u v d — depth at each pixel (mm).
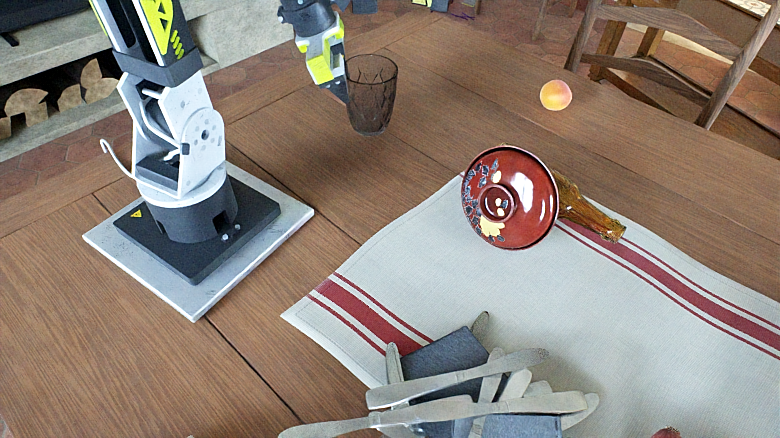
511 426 415
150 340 494
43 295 526
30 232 585
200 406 450
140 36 447
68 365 473
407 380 456
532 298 543
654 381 481
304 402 456
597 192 666
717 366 494
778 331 524
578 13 2788
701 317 533
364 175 674
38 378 463
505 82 849
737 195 671
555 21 2708
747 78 2357
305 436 407
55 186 639
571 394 448
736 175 700
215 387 463
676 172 700
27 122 1850
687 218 638
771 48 1567
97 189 639
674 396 471
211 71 2227
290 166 681
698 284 563
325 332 505
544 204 522
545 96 772
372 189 655
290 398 459
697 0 1806
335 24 607
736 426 453
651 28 2085
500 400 431
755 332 522
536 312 531
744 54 1018
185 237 541
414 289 546
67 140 1871
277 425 441
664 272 574
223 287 527
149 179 510
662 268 577
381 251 581
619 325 523
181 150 464
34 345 486
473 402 440
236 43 2241
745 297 553
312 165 684
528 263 577
